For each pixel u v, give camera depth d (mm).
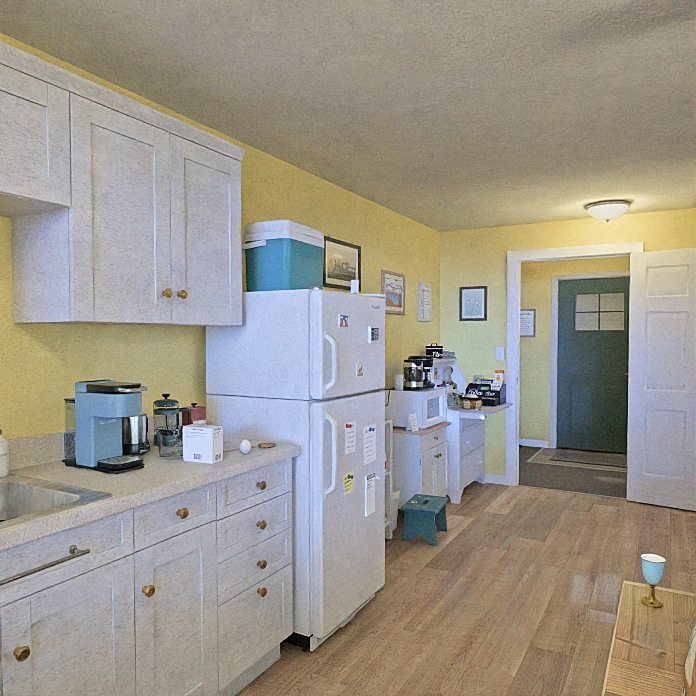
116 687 1604
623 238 4670
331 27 1838
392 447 3813
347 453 2530
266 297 2458
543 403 6946
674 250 4410
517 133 2799
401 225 4663
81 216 1775
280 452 2203
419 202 4232
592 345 6654
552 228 4941
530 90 2310
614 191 3918
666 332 4461
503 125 2693
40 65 1634
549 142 2929
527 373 7030
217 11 1747
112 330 2259
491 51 1994
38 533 1358
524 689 2181
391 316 4522
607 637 2558
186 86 2270
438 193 3967
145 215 2001
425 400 4162
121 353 2298
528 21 1805
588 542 3739
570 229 4869
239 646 2081
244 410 2537
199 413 2431
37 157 1658
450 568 3322
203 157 2234
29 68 1619
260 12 1753
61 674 1465
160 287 2055
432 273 5287
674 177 3576
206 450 1988
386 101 2417
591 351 6665
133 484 1705
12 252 1907
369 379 2706
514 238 5103
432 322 5305
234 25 1826
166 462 2004
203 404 2708
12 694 1348
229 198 2375
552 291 6842
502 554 3536
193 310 2199
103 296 1858
